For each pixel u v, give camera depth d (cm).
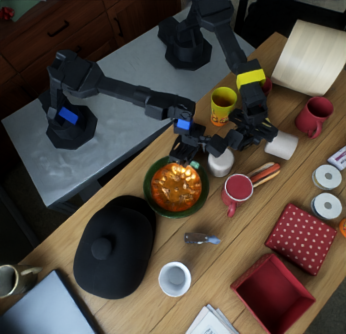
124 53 112.4
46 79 138.9
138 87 61.2
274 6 181.5
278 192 76.1
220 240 72.5
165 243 73.6
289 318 59.6
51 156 96.0
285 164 79.2
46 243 76.8
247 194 67.2
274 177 78.0
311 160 78.9
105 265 58.9
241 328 64.0
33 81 134.0
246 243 71.6
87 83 60.8
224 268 69.6
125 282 60.1
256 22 177.2
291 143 73.2
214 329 63.5
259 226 73.0
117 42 157.5
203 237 66.1
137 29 163.0
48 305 67.9
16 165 173.8
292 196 75.3
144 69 107.8
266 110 63.5
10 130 102.4
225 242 72.2
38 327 66.1
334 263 67.5
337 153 75.7
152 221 73.5
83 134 97.3
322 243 67.1
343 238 69.6
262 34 172.5
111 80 62.0
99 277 58.7
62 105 85.8
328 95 87.0
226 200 71.9
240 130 67.6
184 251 72.3
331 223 71.4
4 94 127.2
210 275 69.3
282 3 182.0
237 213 74.9
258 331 63.4
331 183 73.2
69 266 73.6
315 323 124.4
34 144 98.8
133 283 62.7
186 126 61.1
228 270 69.4
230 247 71.6
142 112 99.7
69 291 69.6
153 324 66.1
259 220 73.6
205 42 109.3
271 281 67.0
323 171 74.8
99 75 61.7
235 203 67.6
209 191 78.2
